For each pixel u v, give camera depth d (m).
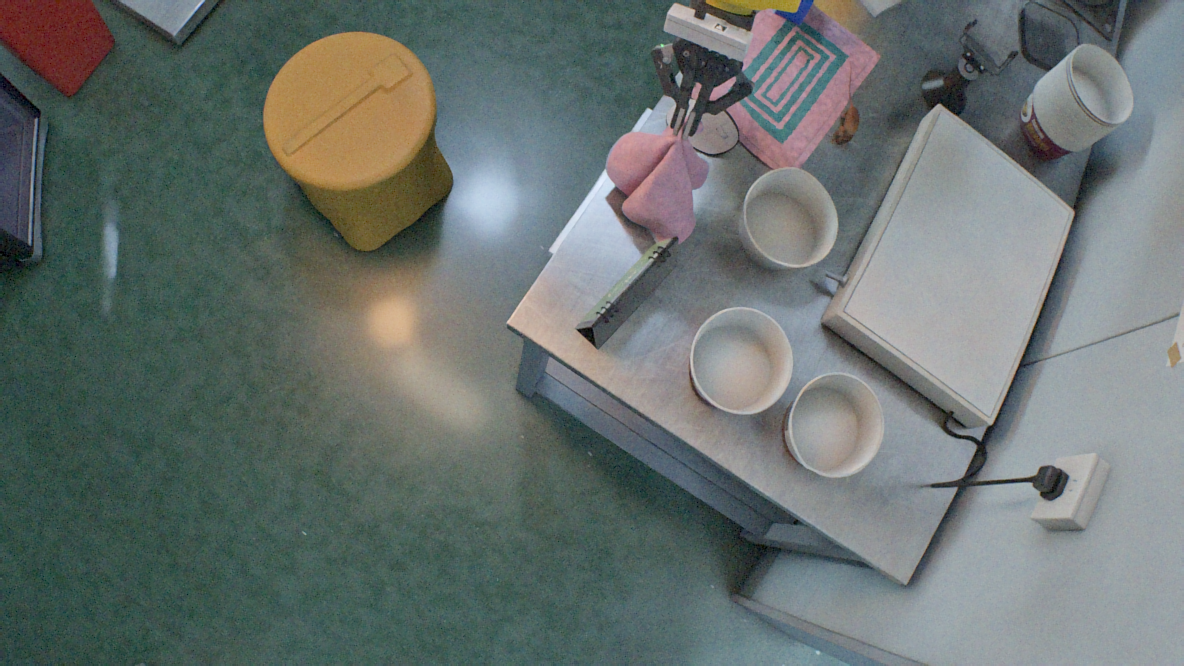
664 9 2.190
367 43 1.714
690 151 1.030
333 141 1.661
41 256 1.985
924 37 1.295
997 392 1.083
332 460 1.904
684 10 0.855
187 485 1.881
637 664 1.801
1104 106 1.137
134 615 1.801
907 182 1.160
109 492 1.871
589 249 1.196
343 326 1.977
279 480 1.890
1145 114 1.121
